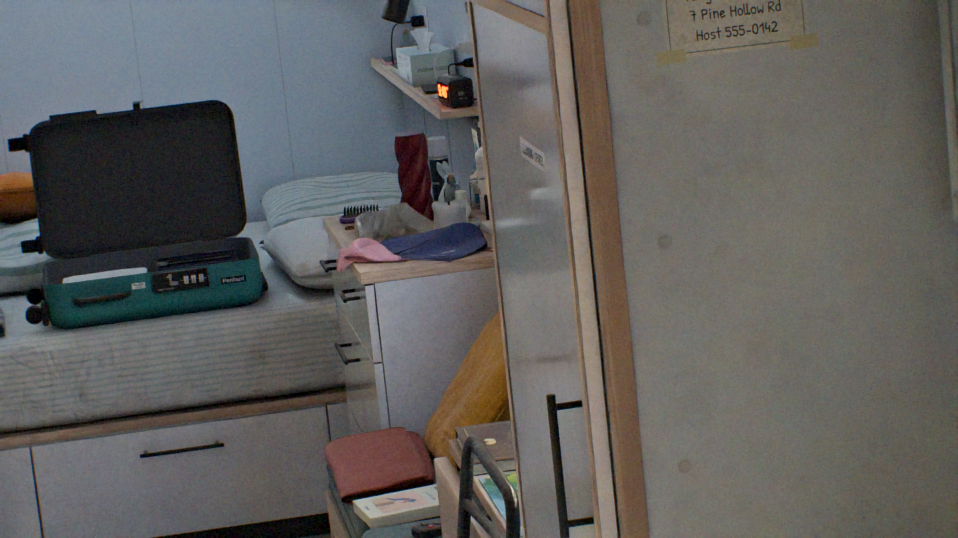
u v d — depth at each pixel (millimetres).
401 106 7573
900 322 2747
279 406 6251
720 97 2676
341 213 6965
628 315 2697
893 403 2762
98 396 6178
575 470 2848
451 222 5635
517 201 3002
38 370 6149
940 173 2726
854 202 2717
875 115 2704
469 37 6499
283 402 6250
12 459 6155
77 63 7408
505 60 2954
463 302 5396
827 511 2771
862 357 2747
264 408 6246
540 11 2689
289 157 7548
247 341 6216
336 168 7575
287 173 7555
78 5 7381
